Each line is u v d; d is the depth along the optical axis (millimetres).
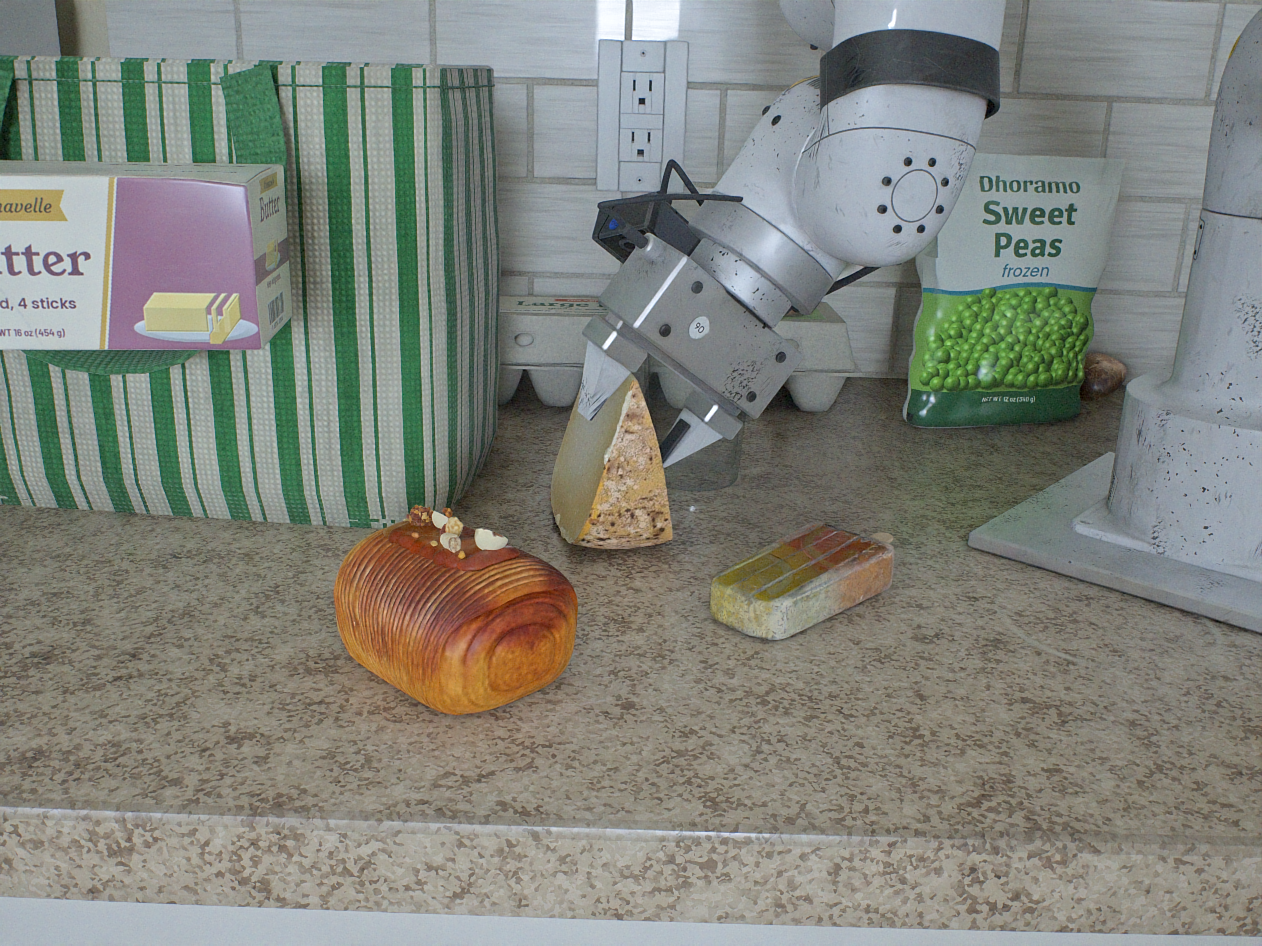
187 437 626
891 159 508
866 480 742
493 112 685
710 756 438
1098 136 926
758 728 458
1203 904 402
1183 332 615
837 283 605
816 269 569
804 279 568
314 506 638
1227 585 576
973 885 401
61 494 652
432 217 586
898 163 509
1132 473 624
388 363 605
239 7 905
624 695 480
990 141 928
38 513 651
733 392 607
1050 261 825
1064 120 922
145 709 458
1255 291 571
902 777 428
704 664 506
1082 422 881
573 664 503
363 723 454
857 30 496
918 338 835
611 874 401
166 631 521
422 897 406
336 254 588
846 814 406
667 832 397
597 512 592
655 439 586
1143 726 466
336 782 416
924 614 559
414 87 561
